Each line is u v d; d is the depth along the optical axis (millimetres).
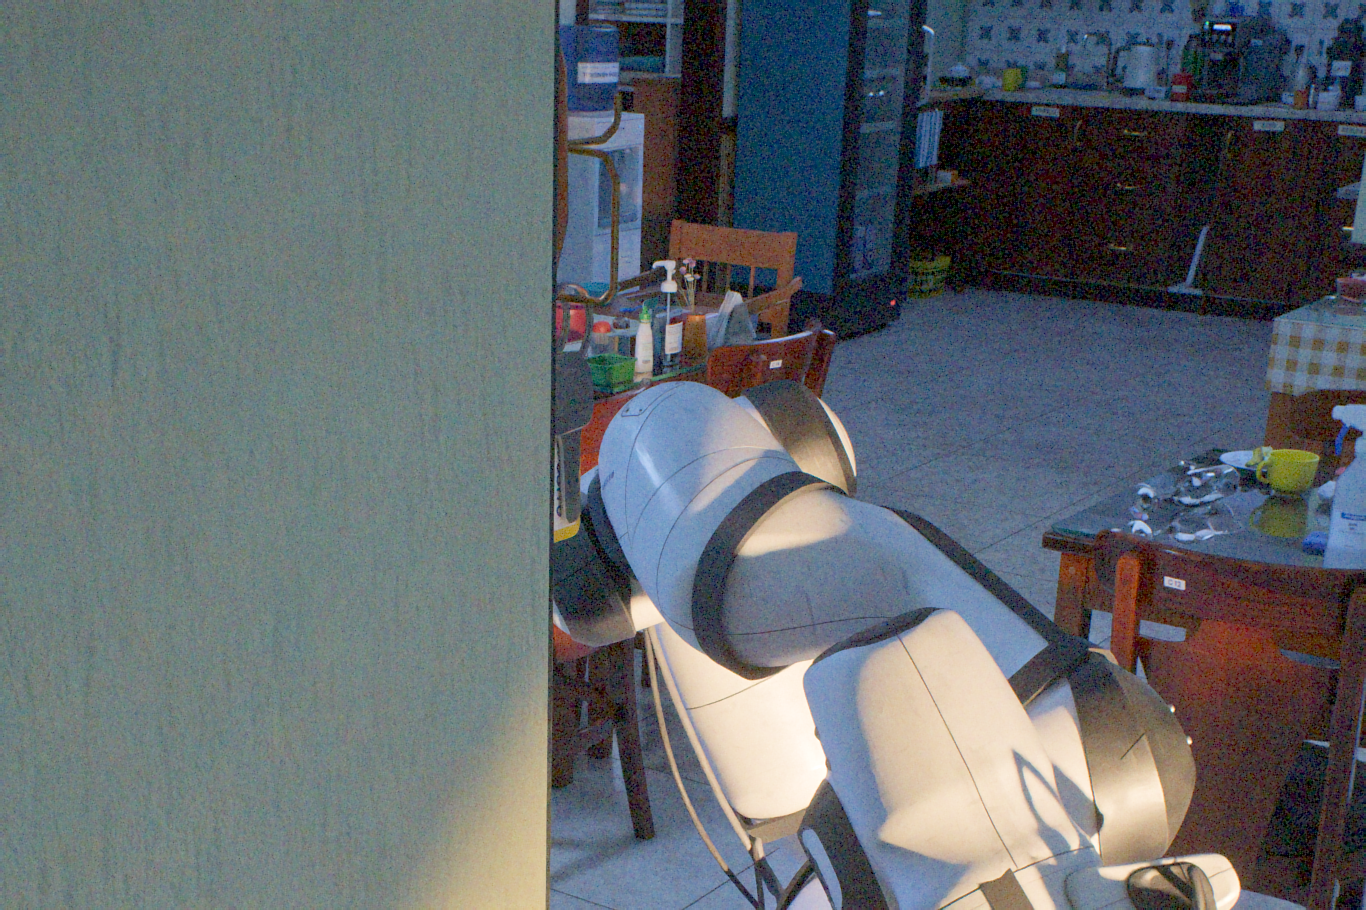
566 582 1267
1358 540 2987
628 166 7735
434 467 540
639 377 4265
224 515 481
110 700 465
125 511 455
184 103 443
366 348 508
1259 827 2920
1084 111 9633
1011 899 848
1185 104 9360
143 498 459
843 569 1086
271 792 517
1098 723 953
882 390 7982
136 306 445
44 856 459
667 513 1123
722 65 8670
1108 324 9373
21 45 406
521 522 577
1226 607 2789
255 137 462
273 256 475
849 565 1084
